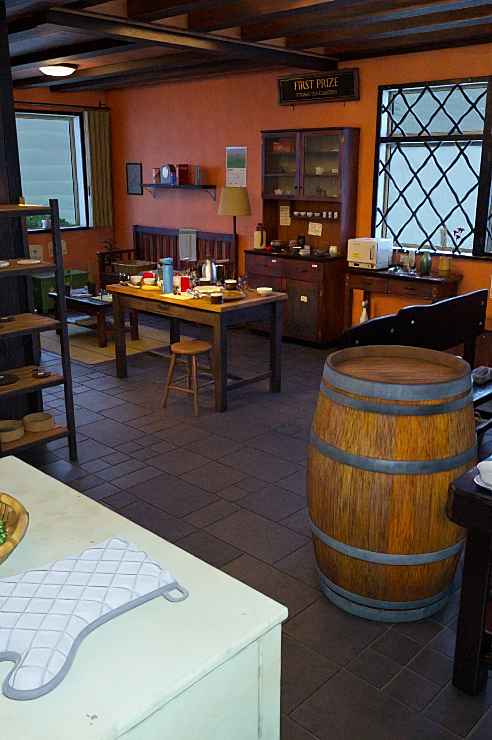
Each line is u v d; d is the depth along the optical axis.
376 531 2.450
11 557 0.792
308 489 2.694
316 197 6.382
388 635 2.538
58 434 3.939
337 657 2.425
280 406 4.952
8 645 0.614
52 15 4.190
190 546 3.132
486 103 5.373
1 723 0.556
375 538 2.461
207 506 3.500
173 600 0.689
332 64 6.181
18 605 0.660
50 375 3.914
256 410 4.872
